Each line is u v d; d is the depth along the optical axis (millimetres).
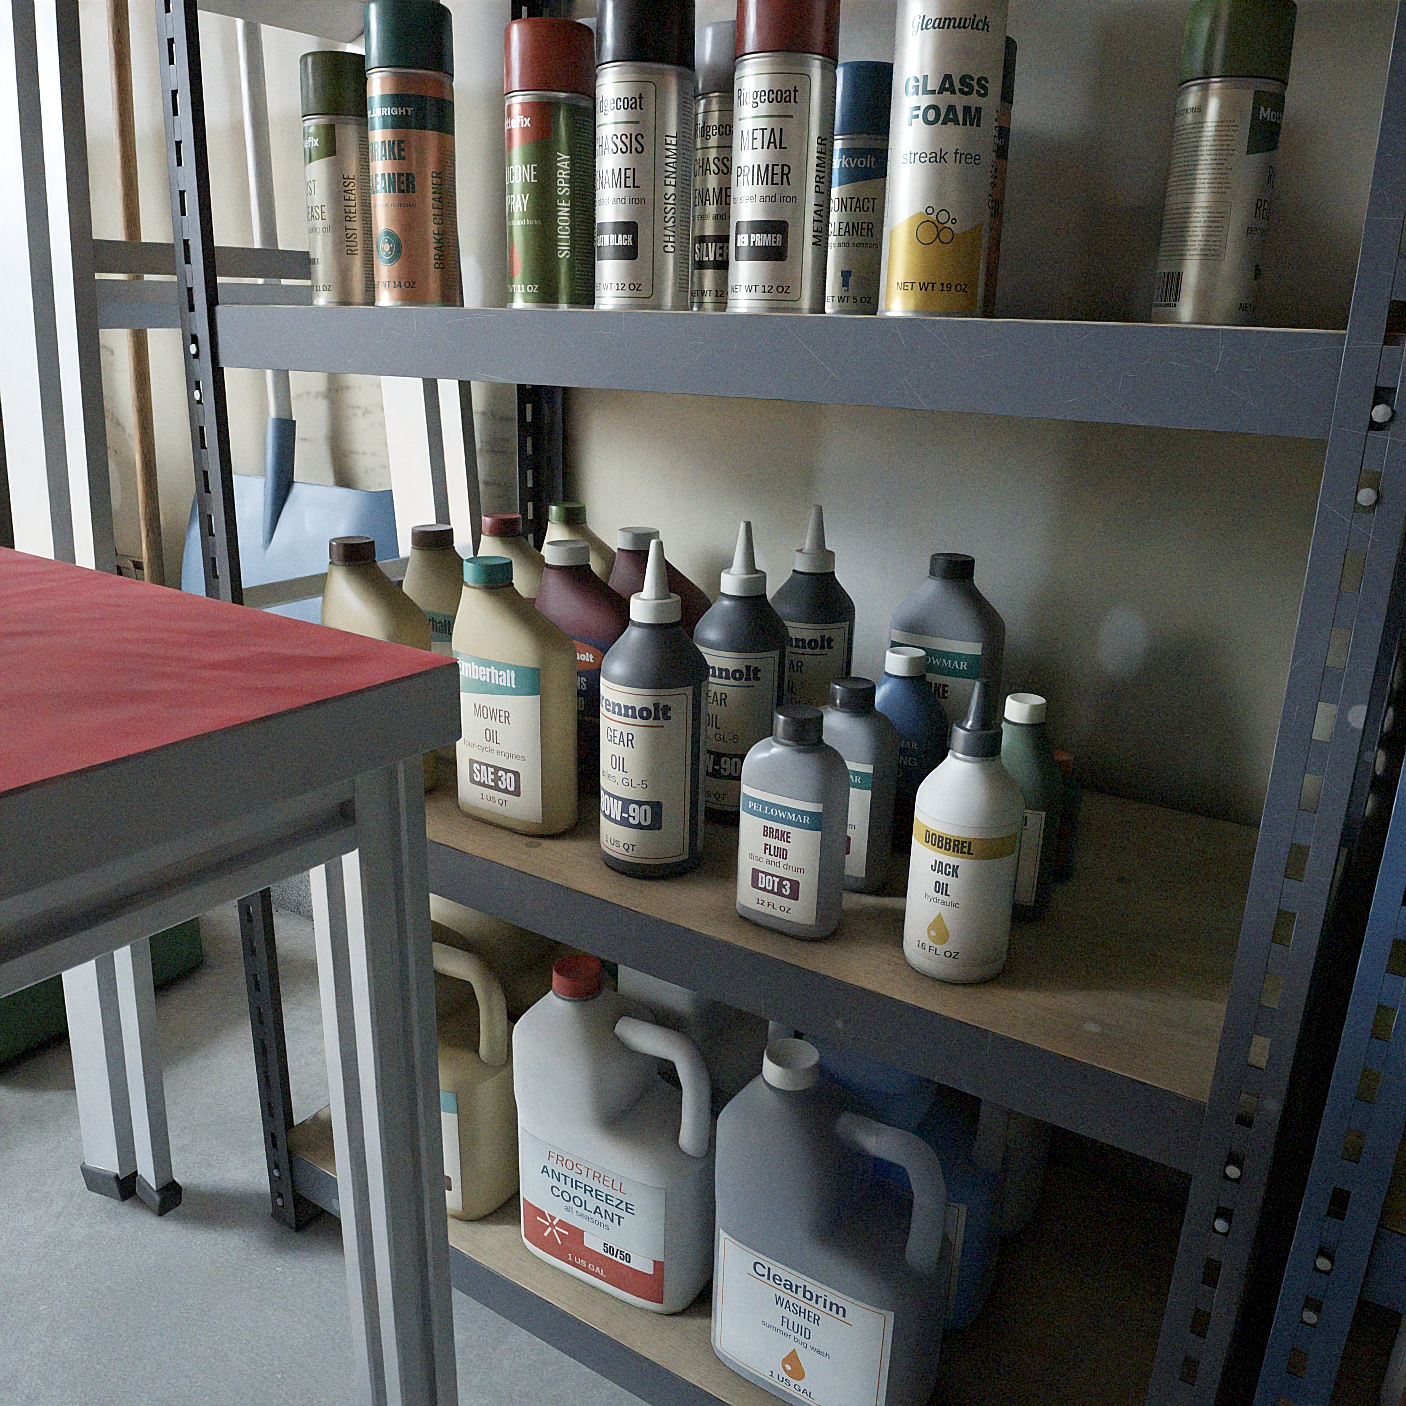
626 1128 1018
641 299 781
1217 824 1053
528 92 816
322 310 899
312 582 1296
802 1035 1407
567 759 975
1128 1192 1199
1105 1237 1137
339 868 426
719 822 1022
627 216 767
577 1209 1041
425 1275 485
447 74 862
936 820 754
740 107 726
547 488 1406
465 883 966
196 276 964
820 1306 899
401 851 425
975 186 684
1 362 1051
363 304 973
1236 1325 1034
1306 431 558
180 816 334
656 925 862
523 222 844
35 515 1065
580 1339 1031
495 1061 1111
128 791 319
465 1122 1098
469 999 1173
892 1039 773
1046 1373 982
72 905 330
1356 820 1005
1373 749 985
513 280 863
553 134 823
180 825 335
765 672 981
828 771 794
